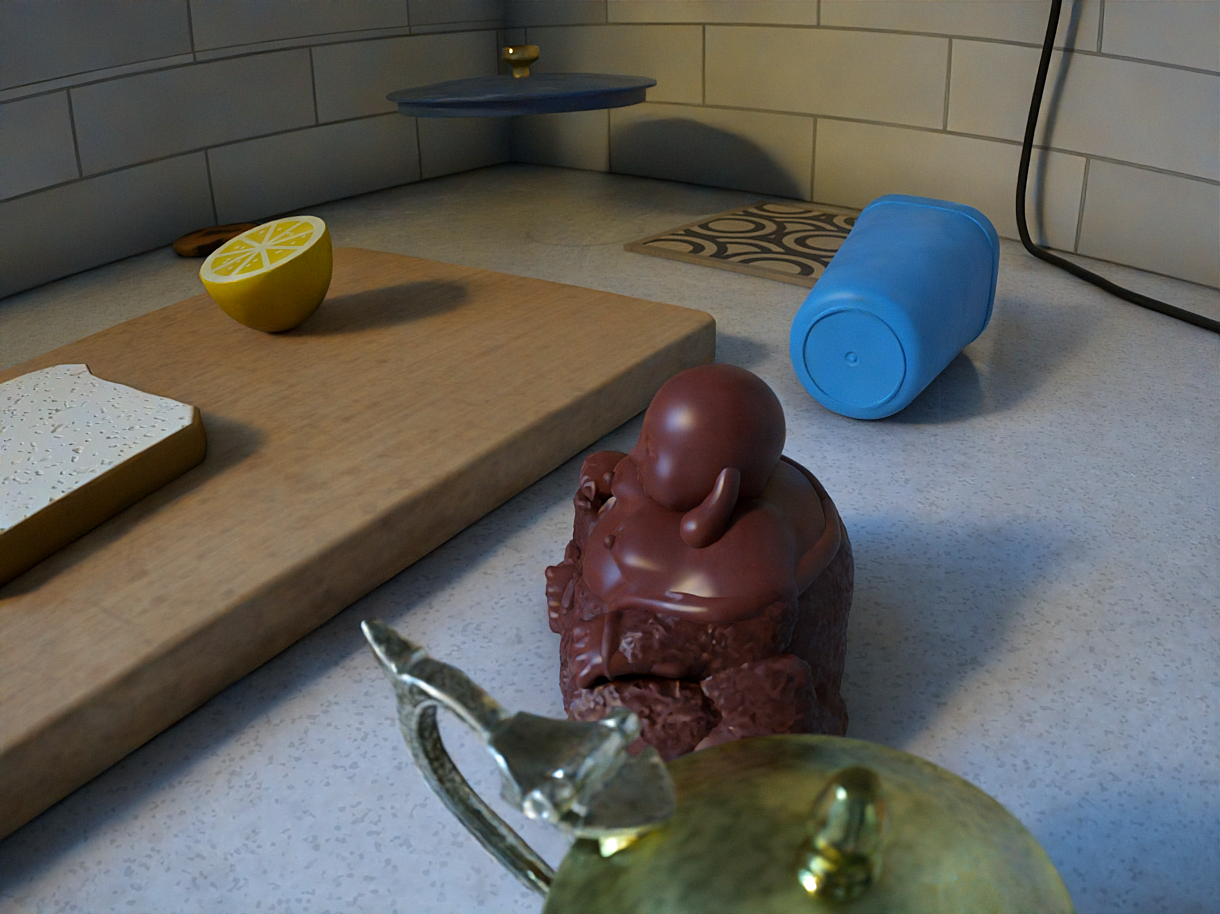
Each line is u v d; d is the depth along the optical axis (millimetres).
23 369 314
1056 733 165
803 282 437
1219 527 229
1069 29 453
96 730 152
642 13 654
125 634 168
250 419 264
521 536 239
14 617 171
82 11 468
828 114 587
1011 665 185
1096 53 448
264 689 183
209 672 175
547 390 278
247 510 214
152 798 152
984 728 168
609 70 698
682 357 320
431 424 257
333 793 157
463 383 284
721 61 626
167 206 568
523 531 241
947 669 185
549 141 773
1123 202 473
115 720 156
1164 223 460
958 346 311
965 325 311
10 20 433
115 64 501
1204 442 279
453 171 764
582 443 279
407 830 150
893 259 291
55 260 513
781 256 476
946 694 178
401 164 719
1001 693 177
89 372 271
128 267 533
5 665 156
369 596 215
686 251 487
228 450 245
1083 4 440
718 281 447
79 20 469
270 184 629
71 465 210
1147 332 382
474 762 166
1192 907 121
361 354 311
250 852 143
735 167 656
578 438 276
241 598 182
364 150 685
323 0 607
